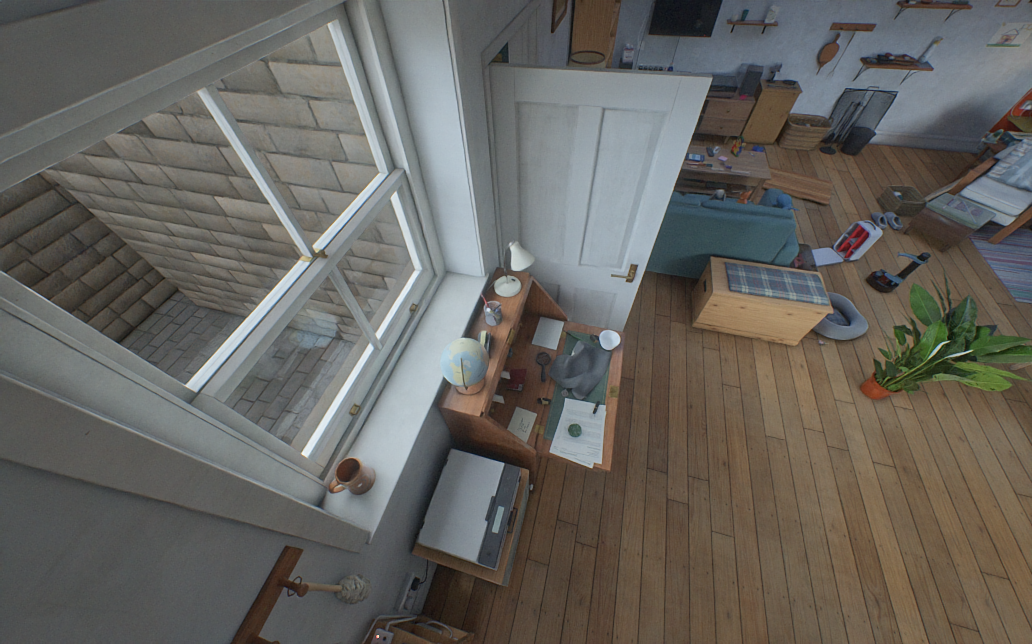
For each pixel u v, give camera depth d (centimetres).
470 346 142.0
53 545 43.5
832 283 331.5
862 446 242.5
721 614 192.0
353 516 123.1
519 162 172.4
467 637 168.6
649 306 321.6
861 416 255.0
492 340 174.6
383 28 110.4
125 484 48.2
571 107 148.4
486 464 168.1
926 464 234.4
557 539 215.2
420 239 163.9
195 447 78.9
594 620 192.1
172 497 54.6
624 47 471.9
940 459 236.0
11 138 47.0
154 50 42.4
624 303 229.0
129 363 70.1
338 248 113.4
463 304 179.4
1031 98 408.4
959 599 192.8
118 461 46.9
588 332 216.1
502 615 194.5
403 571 162.6
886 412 256.2
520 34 201.9
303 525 85.8
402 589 163.1
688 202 276.9
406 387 152.3
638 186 167.3
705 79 129.7
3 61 32.4
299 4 58.9
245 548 72.2
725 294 268.4
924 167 441.3
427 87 122.3
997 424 248.7
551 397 191.2
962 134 448.2
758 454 241.4
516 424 182.6
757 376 276.5
